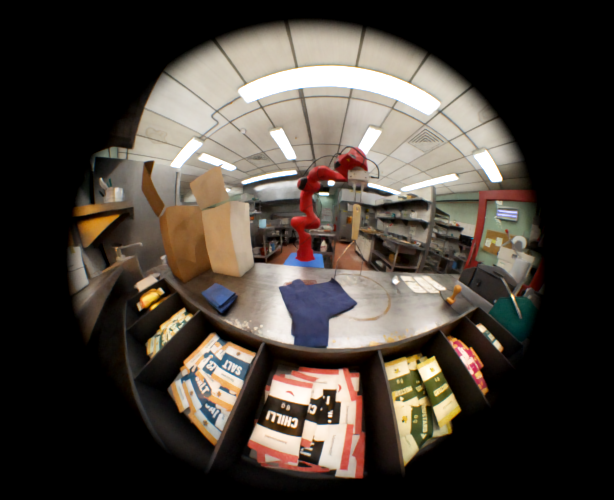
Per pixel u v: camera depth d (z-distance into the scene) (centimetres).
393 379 5.2
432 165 72.7
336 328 18.1
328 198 658.5
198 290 23.5
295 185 362.4
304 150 173.0
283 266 45.0
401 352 8.5
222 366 6.4
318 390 6.1
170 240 17.6
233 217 28.0
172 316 9.3
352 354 8.4
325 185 457.2
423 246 121.6
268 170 272.0
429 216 99.8
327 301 24.5
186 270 25.7
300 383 6.7
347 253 365.2
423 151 58.0
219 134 63.3
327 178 55.9
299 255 97.0
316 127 94.3
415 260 146.4
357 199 395.0
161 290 12.0
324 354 8.7
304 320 18.4
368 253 260.1
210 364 6.1
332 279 32.9
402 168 146.0
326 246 188.9
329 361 9.7
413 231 149.1
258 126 78.1
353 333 16.5
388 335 14.2
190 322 8.5
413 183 187.1
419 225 129.5
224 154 123.7
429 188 82.1
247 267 39.0
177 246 20.9
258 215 539.7
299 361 10.7
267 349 9.7
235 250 31.1
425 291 23.4
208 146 76.9
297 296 26.2
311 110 56.8
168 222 15.5
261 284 31.8
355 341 14.8
